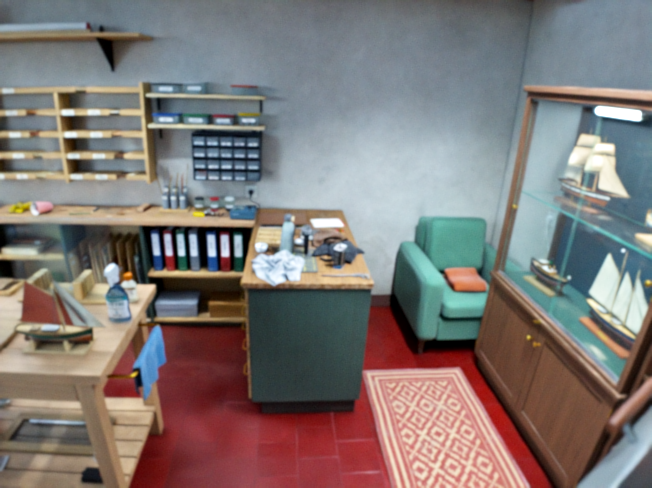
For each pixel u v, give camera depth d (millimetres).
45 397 1271
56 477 1498
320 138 2828
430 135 2887
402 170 2963
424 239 2994
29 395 1263
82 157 2569
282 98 2708
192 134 2613
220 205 2938
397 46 2648
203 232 2949
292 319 1970
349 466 1898
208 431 2049
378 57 2664
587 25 2101
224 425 2096
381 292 3320
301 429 2104
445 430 2125
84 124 2642
